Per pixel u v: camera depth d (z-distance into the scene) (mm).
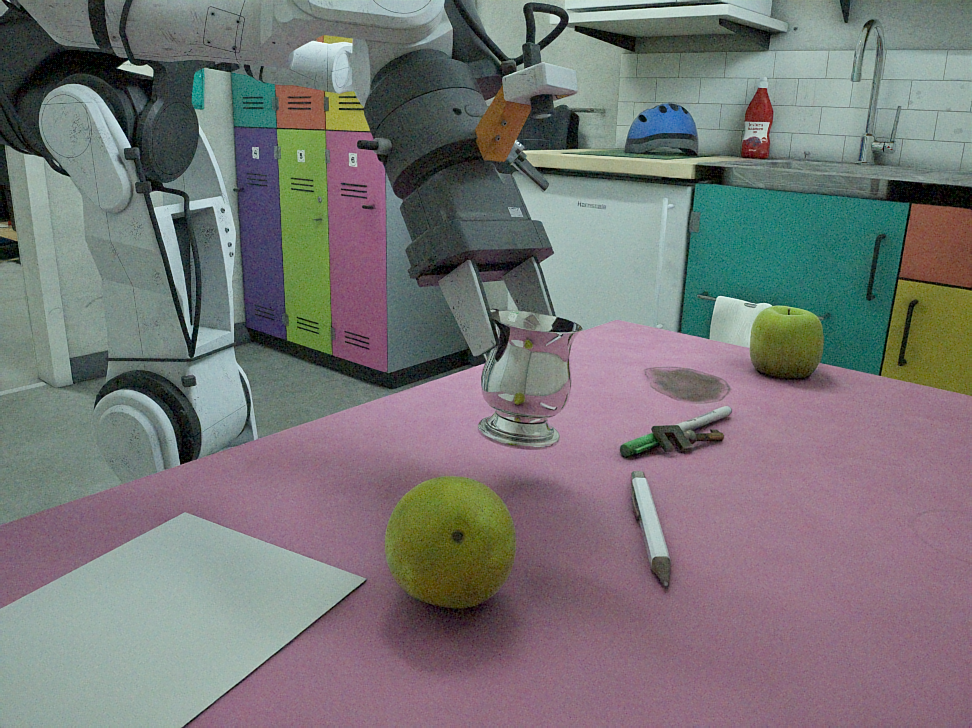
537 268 571
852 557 475
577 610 420
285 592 426
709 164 1770
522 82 497
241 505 522
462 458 603
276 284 3208
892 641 396
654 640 396
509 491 552
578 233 2073
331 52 1071
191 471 568
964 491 564
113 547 466
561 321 561
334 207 2861
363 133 2676
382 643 389
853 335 1660
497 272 583
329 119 2775
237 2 544
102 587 424
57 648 373
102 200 815
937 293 1533
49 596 414
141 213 817
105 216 830
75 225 2788
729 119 2312
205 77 3042
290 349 3312
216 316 970
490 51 588
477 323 523
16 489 2083
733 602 429
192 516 503
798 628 407
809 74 2135
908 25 1954
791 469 597
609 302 2057
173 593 421
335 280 2949
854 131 2092
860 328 1647
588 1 2111
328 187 2859
